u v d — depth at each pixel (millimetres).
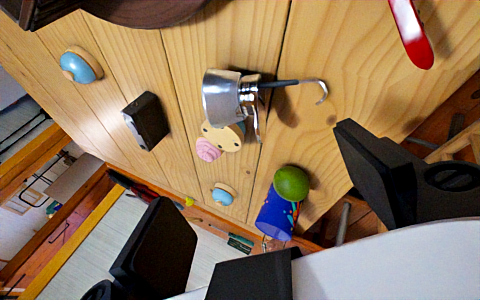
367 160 64
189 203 897
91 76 458
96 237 1585
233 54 302
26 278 3178
